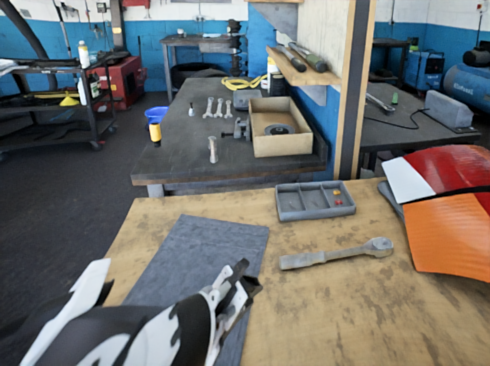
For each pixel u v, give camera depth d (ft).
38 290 4.599
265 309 1.510
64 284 4.557
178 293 1.575
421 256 1.767
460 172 2.220
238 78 5.727
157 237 1.963
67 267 4.761
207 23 13.338
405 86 15.697
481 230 1.758
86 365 0.782
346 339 1.423
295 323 1.456
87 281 0.913
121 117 10.661
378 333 1.459
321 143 2.776
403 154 7.742
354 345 1.412
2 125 9.962
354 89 2.579
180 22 13.105
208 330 0.940
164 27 13.038
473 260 1.675
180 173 2.524
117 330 0.899
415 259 1.772
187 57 13.654
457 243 1.740
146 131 9.579
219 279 1.089
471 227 1.779
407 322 1.517
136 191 6.454
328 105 2.908
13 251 5.260
